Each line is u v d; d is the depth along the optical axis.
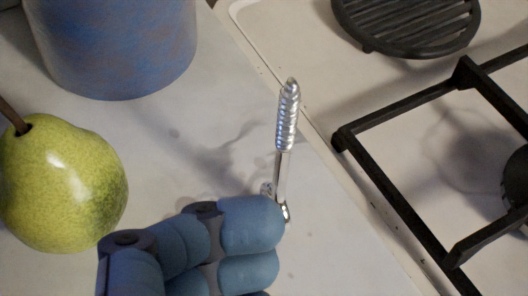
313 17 0.509
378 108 0.452
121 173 0.309
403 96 0.460
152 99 0.390
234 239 0.141
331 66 0.476
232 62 0.412
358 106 0.452
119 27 0.333
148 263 0.119
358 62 0.479
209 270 0.148
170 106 0.387
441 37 0.484
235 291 0.152
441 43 0.496
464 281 0.348
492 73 0.478
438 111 0.452
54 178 0.277
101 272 0.116
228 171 0.359
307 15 0.510
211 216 0.139
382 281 0.321
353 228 0.339
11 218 0.287
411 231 0.376
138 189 0.349
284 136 0.262
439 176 0.417
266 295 0.156
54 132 0.277
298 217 0.342
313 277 0.321
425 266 0.376
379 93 0.461
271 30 0.497
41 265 0.319
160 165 0.360
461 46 0.475
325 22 0.506
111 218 0.304
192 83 0.400
